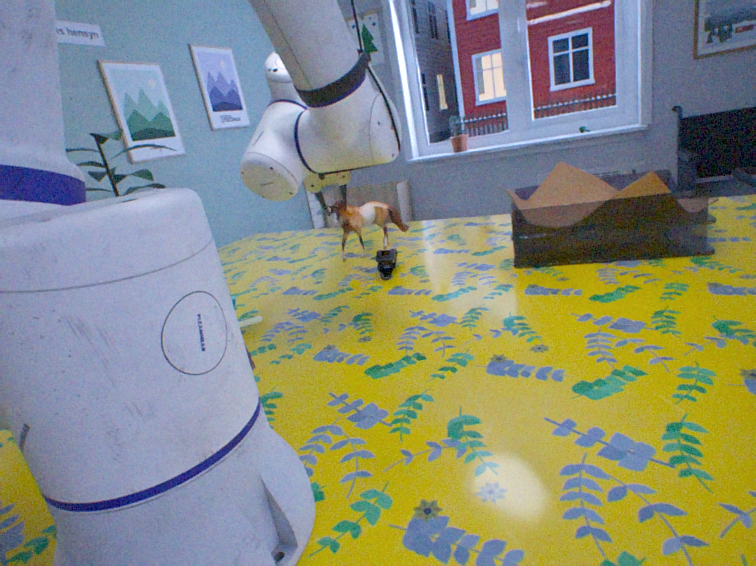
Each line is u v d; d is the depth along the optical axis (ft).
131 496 0.961
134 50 6.940
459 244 3.793
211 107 8.229
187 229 0.989
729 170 7.955
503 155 10.100
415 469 1.431
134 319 0.897
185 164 7.732
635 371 1.712
